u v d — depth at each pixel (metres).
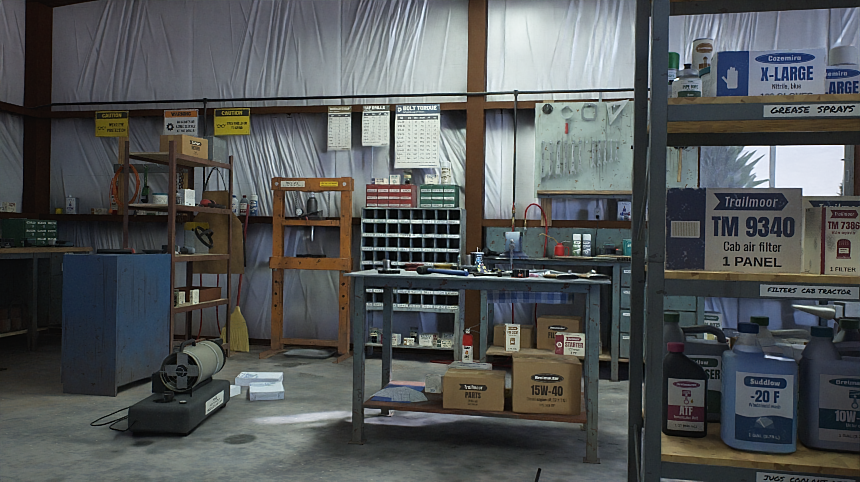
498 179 6.083
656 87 1.572
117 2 6.865
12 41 6.679
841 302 3.347
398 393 3.672
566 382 3.317
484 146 6.002
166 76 6.736
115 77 6.856
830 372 1.602
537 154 5.753
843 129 1.865
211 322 6.649
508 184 6.065
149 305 4.688
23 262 6.173
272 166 6.515
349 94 6.376
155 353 4.767
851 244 1.541
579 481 2.970
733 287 1.539
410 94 6.004
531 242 5.812
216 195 5.899
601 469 3.131
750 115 1.532
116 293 4.344
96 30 6.893
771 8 1.924
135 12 6.810
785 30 5.600
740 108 1.536
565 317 5.534
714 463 1.549
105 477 2.917
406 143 6.039
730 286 1.540
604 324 5.895
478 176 5.910
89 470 2.999
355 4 6.350
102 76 6.880
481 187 5.904
